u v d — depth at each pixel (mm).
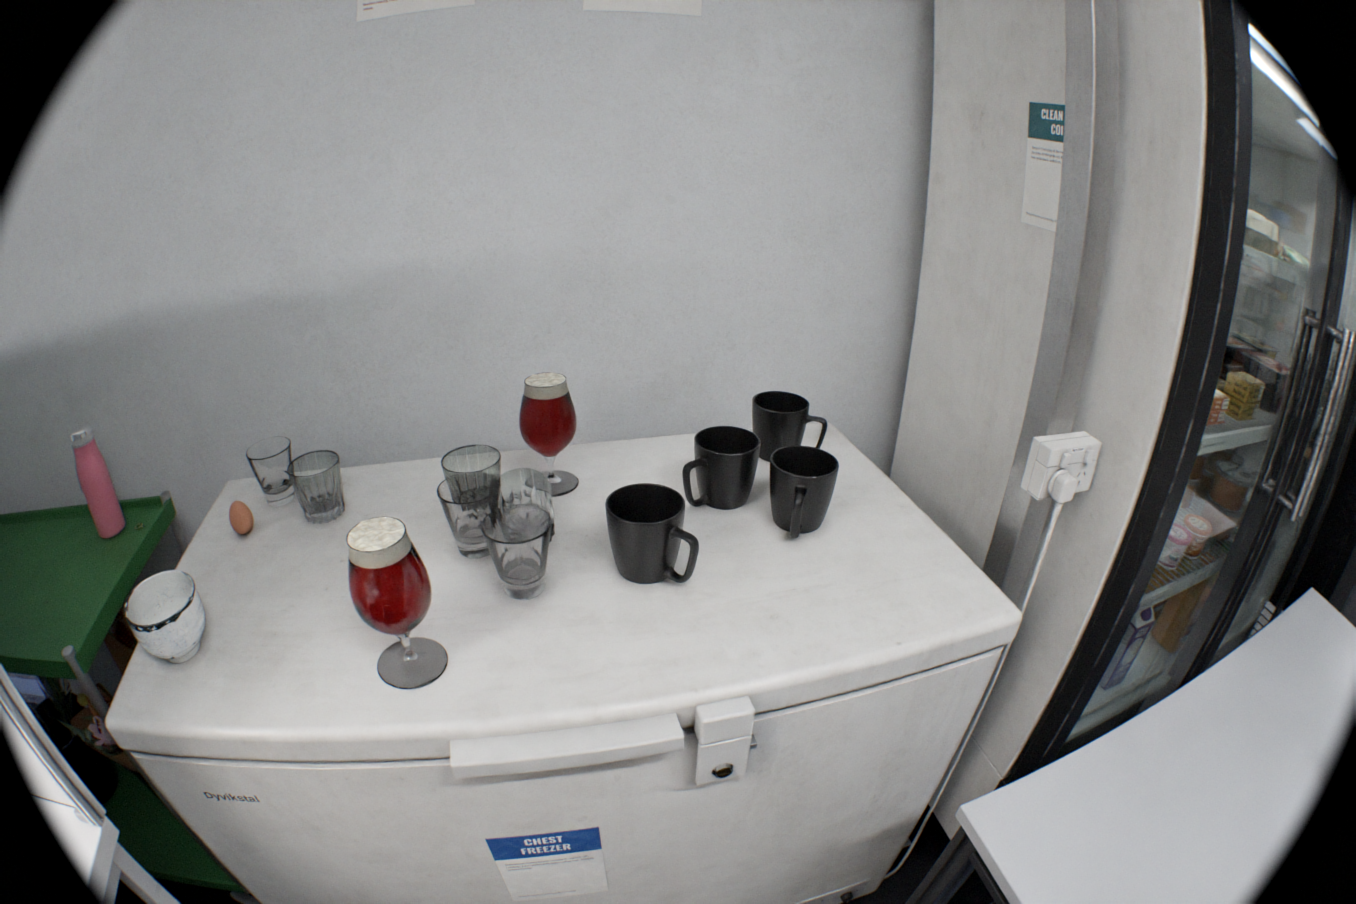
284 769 580
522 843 726
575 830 733
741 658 710
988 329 1053
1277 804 484
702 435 1002
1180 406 661
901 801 925
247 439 1093
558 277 1131
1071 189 667
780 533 936
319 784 602
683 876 864
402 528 604
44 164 679
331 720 583
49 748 348
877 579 839
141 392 974
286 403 1088
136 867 430
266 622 703
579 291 1153
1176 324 648
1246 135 470
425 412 1177
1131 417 754
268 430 1099
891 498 1028
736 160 1109
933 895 677
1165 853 493
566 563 861
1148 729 676
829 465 941
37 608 666
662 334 1231
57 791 378
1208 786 559
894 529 947
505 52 919
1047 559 953
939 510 1264
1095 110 589
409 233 1023
